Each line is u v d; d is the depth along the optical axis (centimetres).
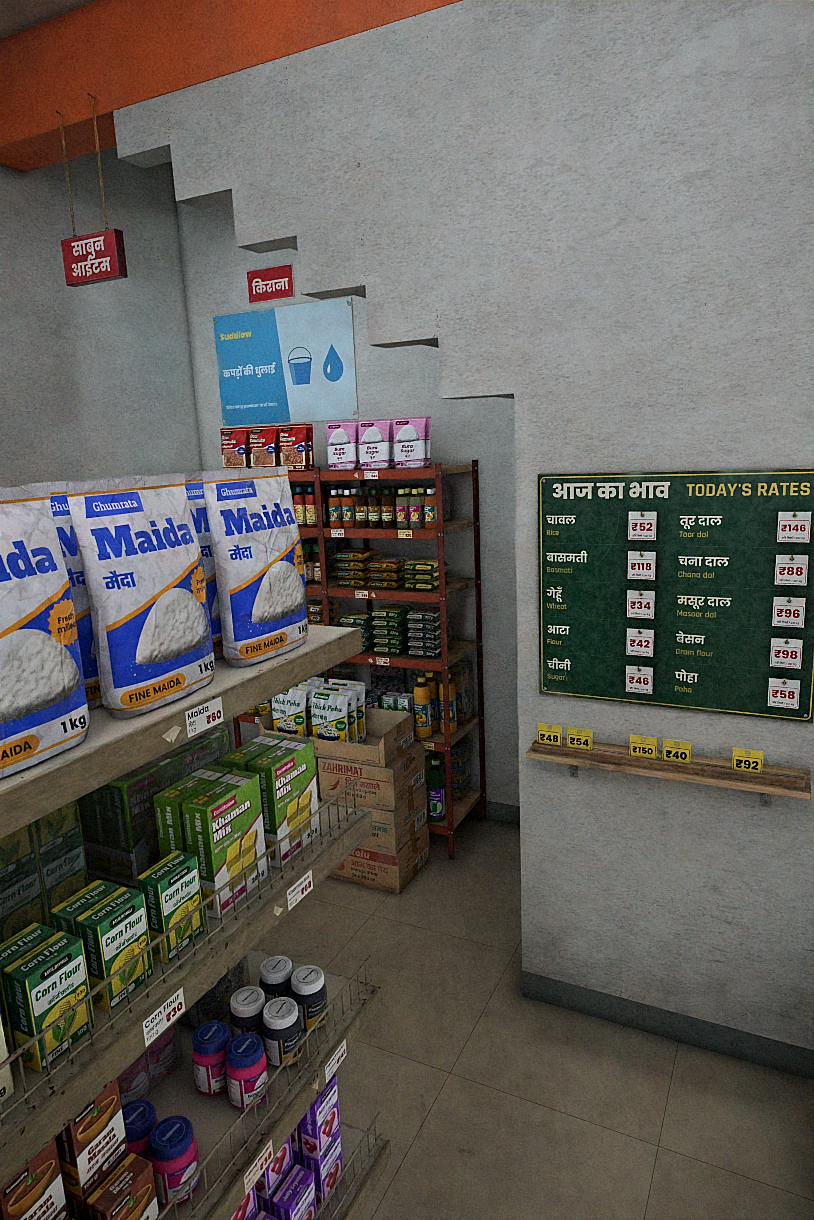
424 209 218.8
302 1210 127.6
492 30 201.1
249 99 235.8
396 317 229.2
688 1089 219.7
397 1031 246.1
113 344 356.9
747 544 198.1
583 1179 194.5
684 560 205.8
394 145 218.8
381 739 309.7
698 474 199.9
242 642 105.8
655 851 227.8
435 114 212.0
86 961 88.0
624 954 239.2
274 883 113.0
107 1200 91.0
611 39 189.4
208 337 395.7
